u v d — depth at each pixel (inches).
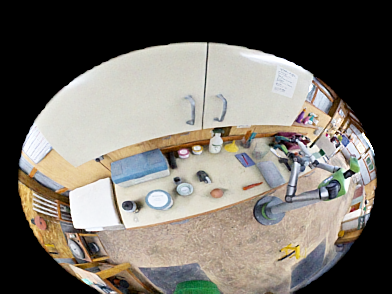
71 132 7.67
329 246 33.76
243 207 62.82
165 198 25.95
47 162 14.84
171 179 33.80
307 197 22.03
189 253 49.58
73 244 23.73
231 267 43.71
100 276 11.85
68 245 21.51
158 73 5.49
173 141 34.68
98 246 43.43
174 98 10.23
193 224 58.24
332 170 23.00
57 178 23.84
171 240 53.31
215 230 56.67
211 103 12.32
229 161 37.09
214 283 35.64
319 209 58.82
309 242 45.31
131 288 20.68
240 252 49.28
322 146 66.06
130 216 28.17
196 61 4.25
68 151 9.98
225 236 54.86
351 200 56.57
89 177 34.64
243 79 7.80
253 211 61.27
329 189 15.76
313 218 55.73
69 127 6.71
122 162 28.68
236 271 41.51
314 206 60.63
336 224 46.68
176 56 2.86
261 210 59.93
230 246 51.67
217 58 3.62
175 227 57.14
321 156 42.29
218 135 31.16
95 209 28.41
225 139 39.80
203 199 31.23
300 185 69.51
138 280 29.69
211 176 34.46
